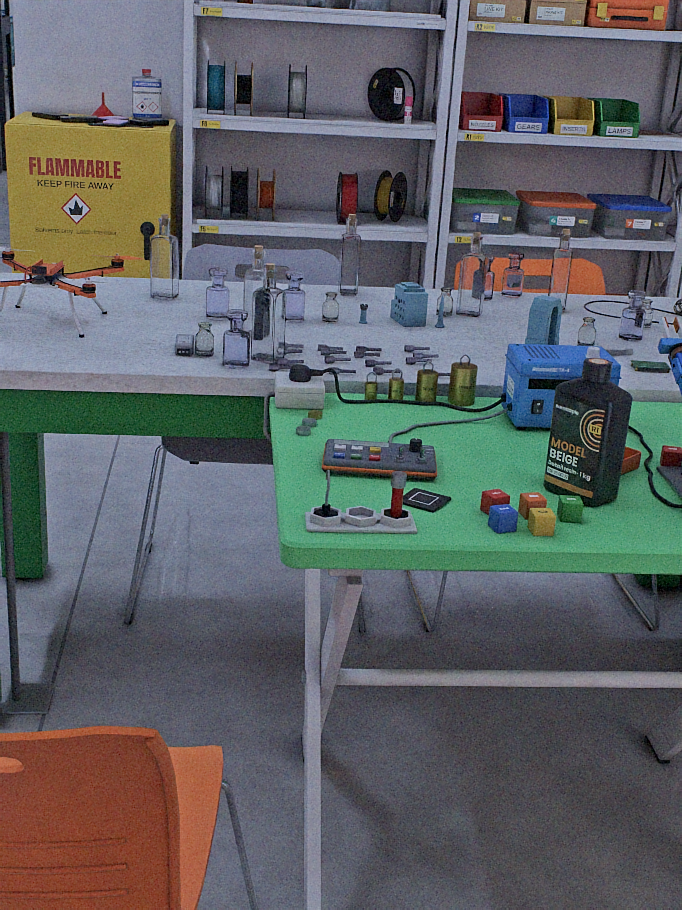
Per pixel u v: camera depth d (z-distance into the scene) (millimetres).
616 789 2315
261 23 4713
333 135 4893
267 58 4763
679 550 1600
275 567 3120
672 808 2271
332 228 4614
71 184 4433
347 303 2693
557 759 2395
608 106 4792
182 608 2887
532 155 4985
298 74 4505
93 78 4742
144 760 1090
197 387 2138
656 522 1681
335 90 4828
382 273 5122
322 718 2107
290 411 2038
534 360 1976
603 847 2154
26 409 2136
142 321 2451
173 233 4783
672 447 1886
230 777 2281
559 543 1597
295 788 2261
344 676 1989
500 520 1607
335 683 1991
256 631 2803
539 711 2554
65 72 4726
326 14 4319
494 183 5016
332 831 2151
